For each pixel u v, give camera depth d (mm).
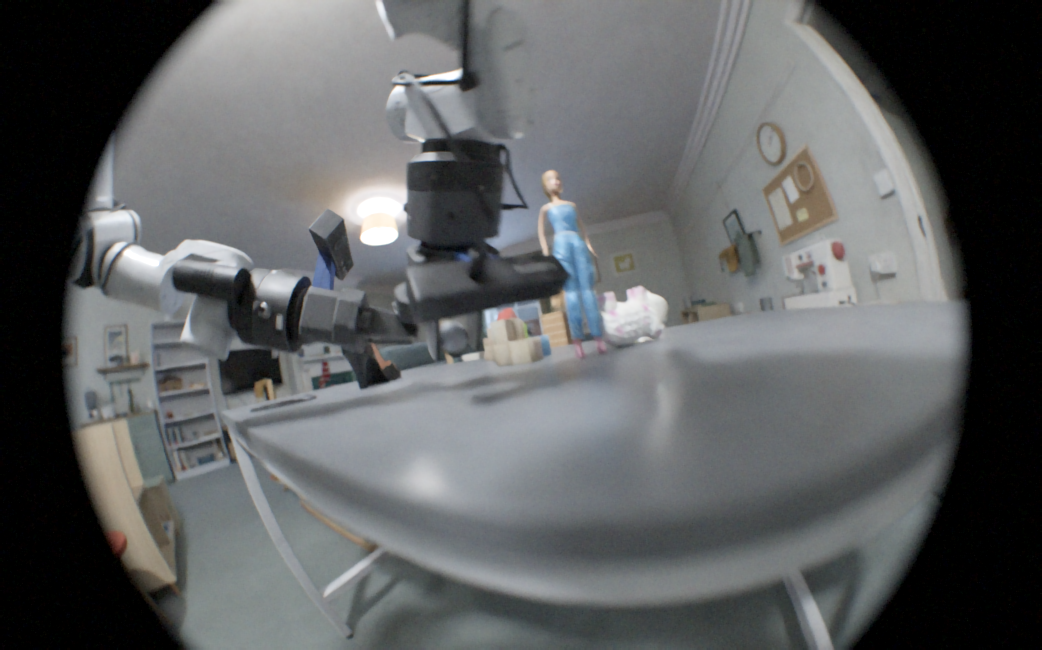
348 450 112
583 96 1302
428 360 1721
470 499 64
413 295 148
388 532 94
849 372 54
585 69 1048
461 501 63
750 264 1451
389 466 91
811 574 230
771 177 941
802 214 786
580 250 343
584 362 310
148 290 89
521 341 430
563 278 200
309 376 3065
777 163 807
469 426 135
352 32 505
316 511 1066
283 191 1438
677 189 2636
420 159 162
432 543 83
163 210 635
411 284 149
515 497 62
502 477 75
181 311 1468
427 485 74
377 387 449
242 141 756
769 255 1269
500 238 3951
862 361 54
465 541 62
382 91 977
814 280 843
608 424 101
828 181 498
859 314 128
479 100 131
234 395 2118
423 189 173
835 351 81
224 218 1268
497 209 206
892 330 55
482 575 75
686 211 2719
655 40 728
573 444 90
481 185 179
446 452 102
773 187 958
